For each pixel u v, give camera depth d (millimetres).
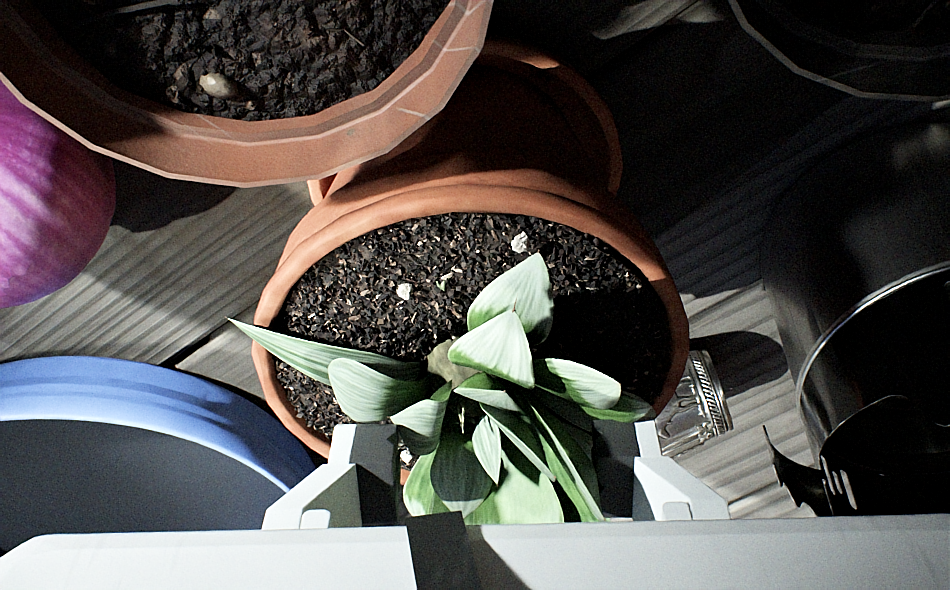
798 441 468
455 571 211
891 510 364
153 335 412
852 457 371
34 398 390
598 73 347
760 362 433
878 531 223
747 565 216
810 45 242
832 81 237
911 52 246
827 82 237
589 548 221
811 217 356
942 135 349
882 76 243
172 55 245
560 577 215
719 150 363
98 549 224
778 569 215
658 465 256
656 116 353
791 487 308
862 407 306
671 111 351
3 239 304
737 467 478
